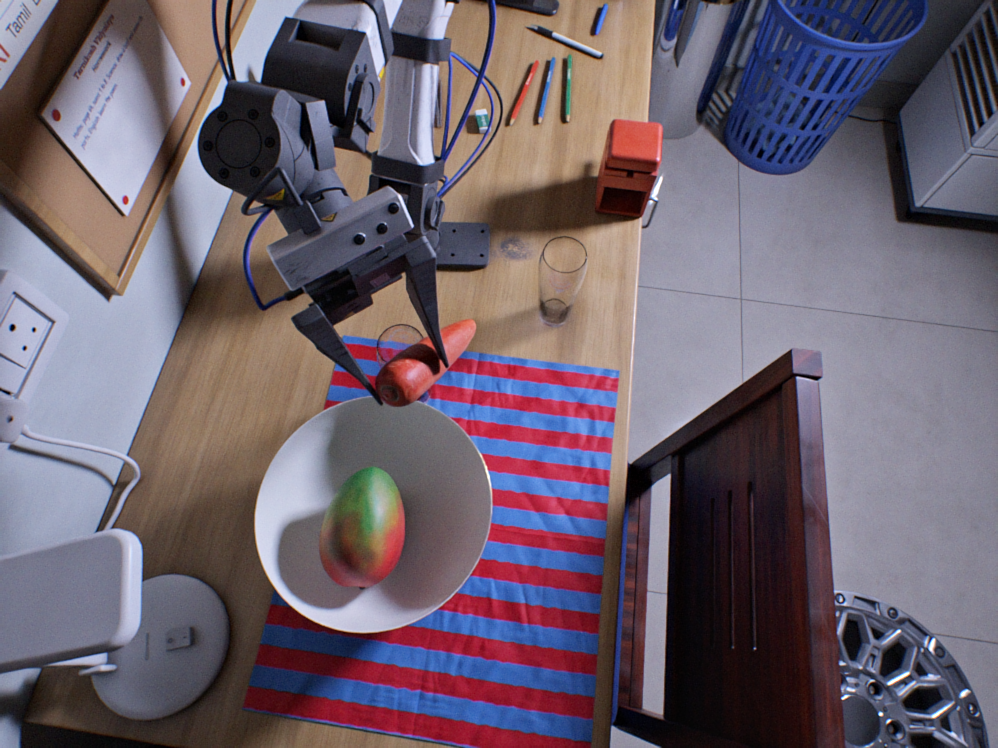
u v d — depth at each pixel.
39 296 0.574
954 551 1.443
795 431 0.613
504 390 0.785
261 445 0.753
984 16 1.546
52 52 0.550
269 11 0.951
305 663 0.656
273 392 0.781
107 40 0.607
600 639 0.669
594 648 0.665
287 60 0.459
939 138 1.659
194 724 0.632
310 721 0.635
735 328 1.676
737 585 0.683
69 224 0.597
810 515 0.577
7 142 0.517
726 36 1.631
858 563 1.429
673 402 1.587
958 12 1.713
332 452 0.712
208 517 0.717
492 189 0.916
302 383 0.787
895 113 2.004
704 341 1.659
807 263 1.764
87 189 0.614
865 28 1.692
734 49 1.909
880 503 1.487
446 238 0.866
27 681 0.637
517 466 0.745
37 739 0.662
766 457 0.673
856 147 1.943
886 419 1.574
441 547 0.690
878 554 1.438
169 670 0.635
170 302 0.797
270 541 0.638
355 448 0.723
